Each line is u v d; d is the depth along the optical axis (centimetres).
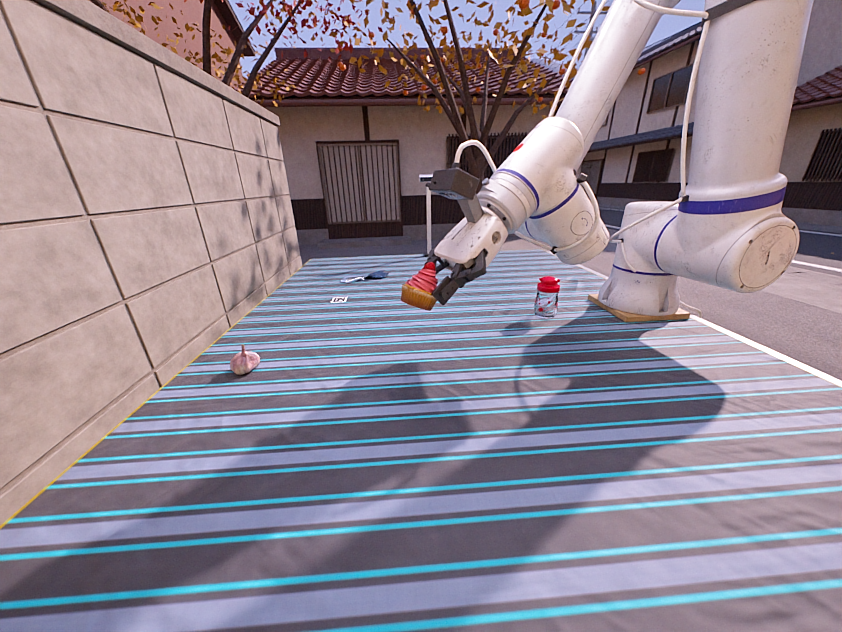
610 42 59.4
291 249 201.0
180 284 94.9
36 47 59.0
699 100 58.4
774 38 48.3
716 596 28.9
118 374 72.1
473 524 35.7
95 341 67.1
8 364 51.9
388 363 68.3
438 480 41.1
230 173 129.1
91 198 68.2
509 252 169.7
